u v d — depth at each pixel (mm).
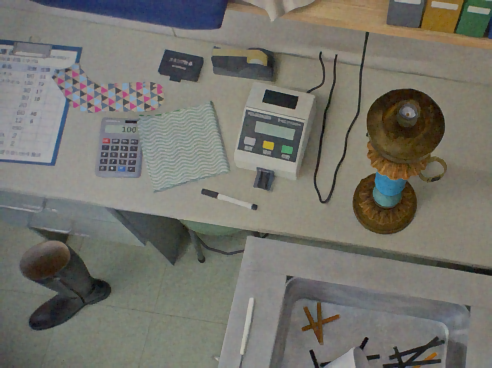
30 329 2066
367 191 1411
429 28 1009
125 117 1506
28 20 1586
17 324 2071
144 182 1453
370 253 2172
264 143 1405
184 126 1497
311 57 1576
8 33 1573
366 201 1403
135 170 1448
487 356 1231
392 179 1142
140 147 1464
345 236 1420
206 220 1428
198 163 1466
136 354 2046
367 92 1543
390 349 1447
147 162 1464
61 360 2036
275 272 1277
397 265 1287
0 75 1529
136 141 1465
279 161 1409
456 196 1457
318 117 1517
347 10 1025
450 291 1271
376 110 1064
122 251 2157
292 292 1377
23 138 1477
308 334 1454
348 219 1433
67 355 2042
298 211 1437
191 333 2071
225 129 1501
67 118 1501
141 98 1519
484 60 1470
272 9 995
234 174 1464
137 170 1448
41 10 1591
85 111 1505
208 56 1566
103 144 1464
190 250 2163
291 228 1423
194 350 2053
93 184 1448
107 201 1436
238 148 1413
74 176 1454
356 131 1507
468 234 1427
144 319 2083
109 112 1509
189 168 1462
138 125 1468
